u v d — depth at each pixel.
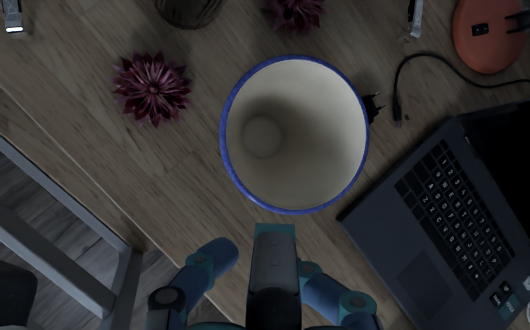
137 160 0.435
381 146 0.537
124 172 0.431
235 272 0.476
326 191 0.380
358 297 0.155
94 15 0.416
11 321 0.072
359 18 0.519
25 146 0.653
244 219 0.478
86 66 0.416
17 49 0.395
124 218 0.707
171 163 0.447
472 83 0.580
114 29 0.423
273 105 0.429
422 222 0.542
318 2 0.463
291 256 0.123
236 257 0.193
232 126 0.359
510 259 0.598
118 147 0.429
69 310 1.095
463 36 0.552
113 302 0.523
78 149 0.416
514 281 0.604
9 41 0.392
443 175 0.551
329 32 0.506
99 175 0.423
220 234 0.469
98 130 0.421
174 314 0.145
